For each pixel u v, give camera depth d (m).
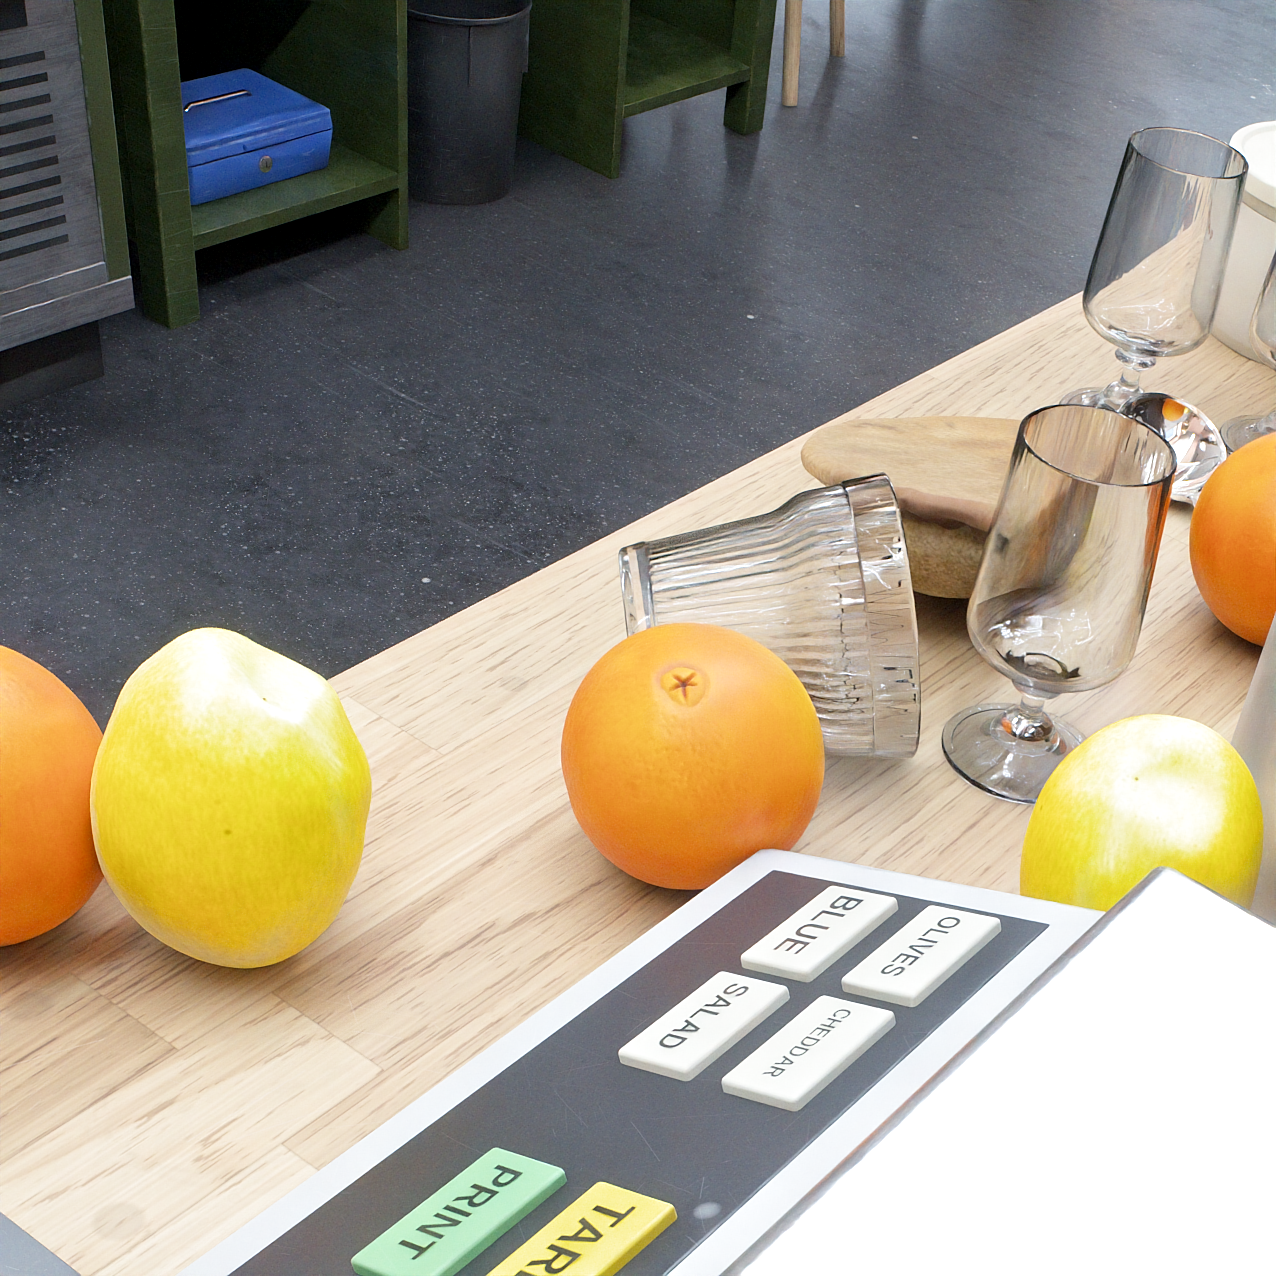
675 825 0.543
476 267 2.838
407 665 0.649
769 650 0.566
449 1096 0.469
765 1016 0.477
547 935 0.570
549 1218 0.420
